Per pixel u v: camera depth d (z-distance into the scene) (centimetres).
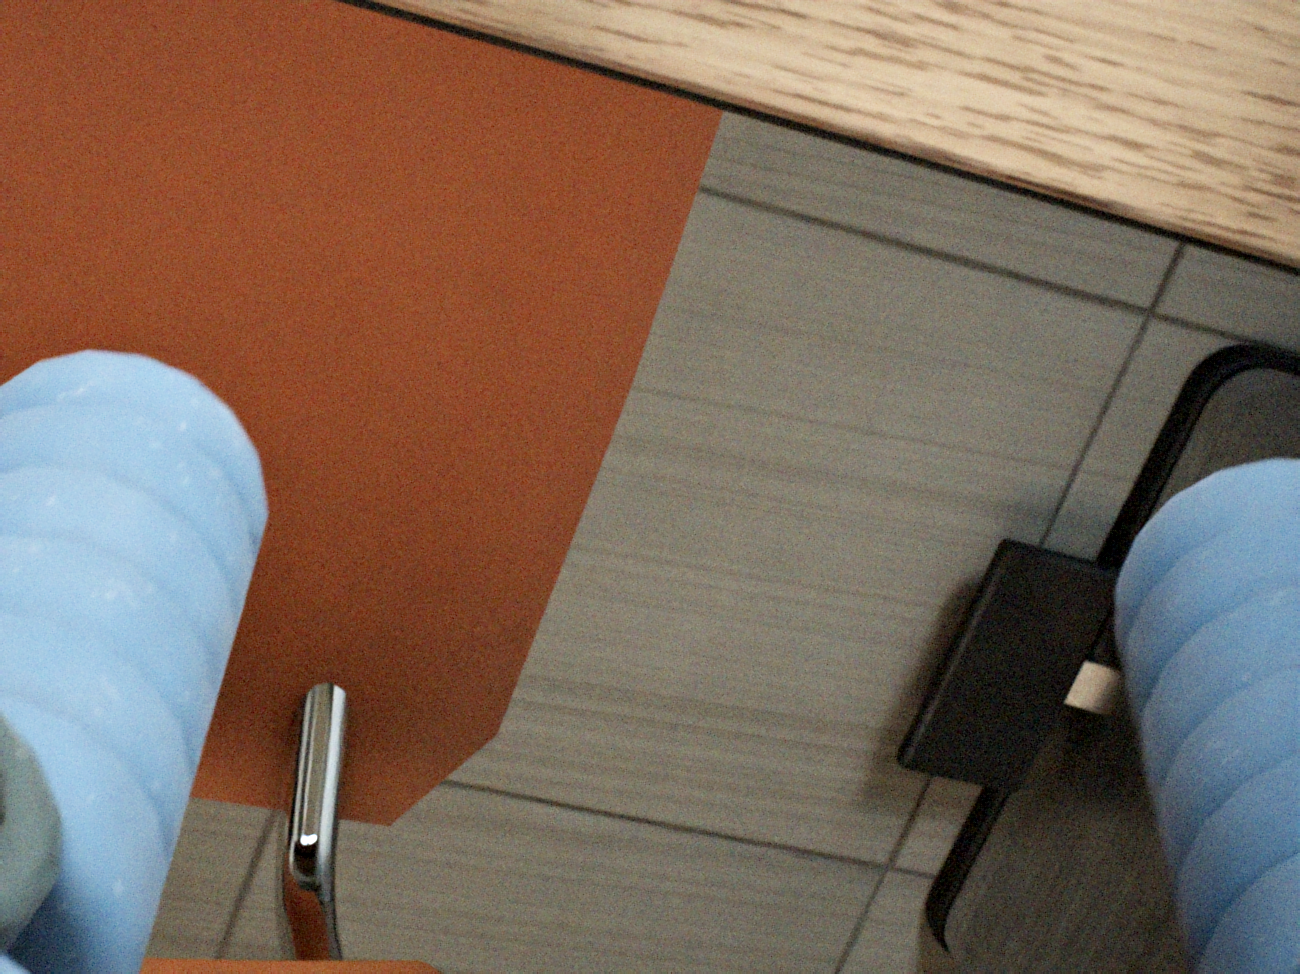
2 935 11.7
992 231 134.4
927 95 47.9
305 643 85.0
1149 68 48.4
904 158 48.7
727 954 149.5
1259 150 49.4
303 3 76.7
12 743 12.3
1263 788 13.0
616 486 136.6
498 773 142.2
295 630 84.8
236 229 79.4
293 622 84.7
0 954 11.7
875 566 141.0
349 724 86.2
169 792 13.2
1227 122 49.1
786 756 144.8
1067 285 136.4
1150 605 14.7
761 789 145.4
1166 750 14.0
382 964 80.5
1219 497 14.8
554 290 81.5
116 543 13.9
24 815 12.0
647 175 80.2
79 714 12.9
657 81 47.2
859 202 132.6
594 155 79.8
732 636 141.3
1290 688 13.4
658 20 46.5
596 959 148.1
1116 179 49.2
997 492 140.5
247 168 78.6
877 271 134.3
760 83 47.3
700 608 140.3
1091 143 48.8
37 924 12.4
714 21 46.7
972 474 139.9
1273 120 49.2
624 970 148.7
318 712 85.5
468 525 84.2
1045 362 138.0
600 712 141.8
